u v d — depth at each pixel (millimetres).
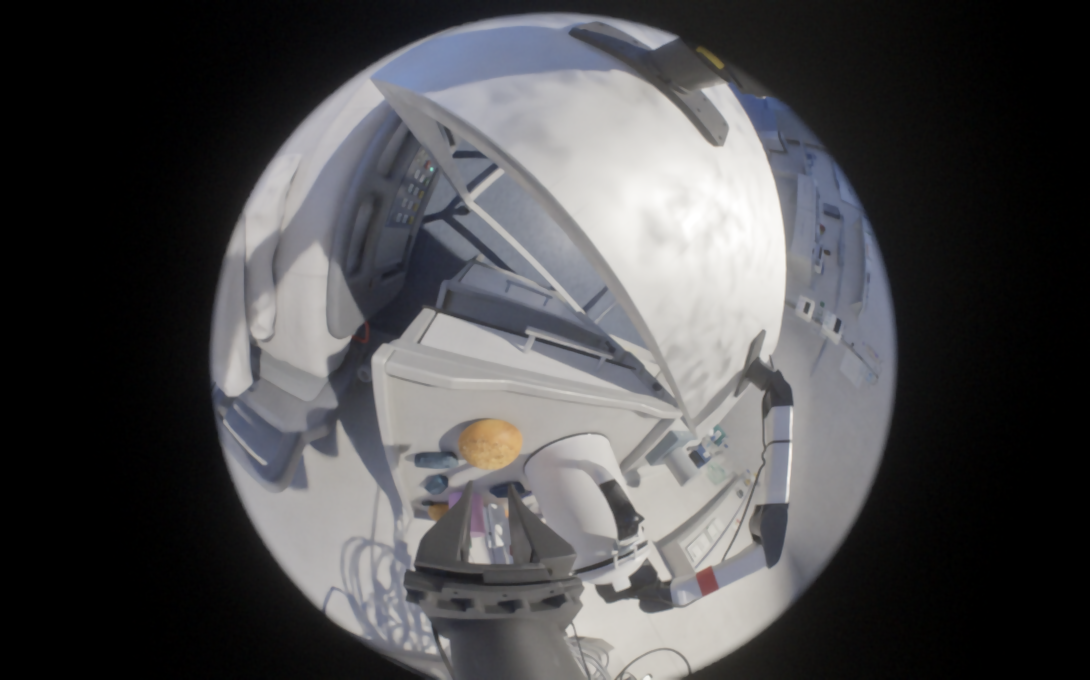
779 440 203
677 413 302
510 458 206
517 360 243
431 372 145
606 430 289
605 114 73
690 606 205
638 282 158
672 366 232
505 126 70
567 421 249
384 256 396
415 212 452
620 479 235
